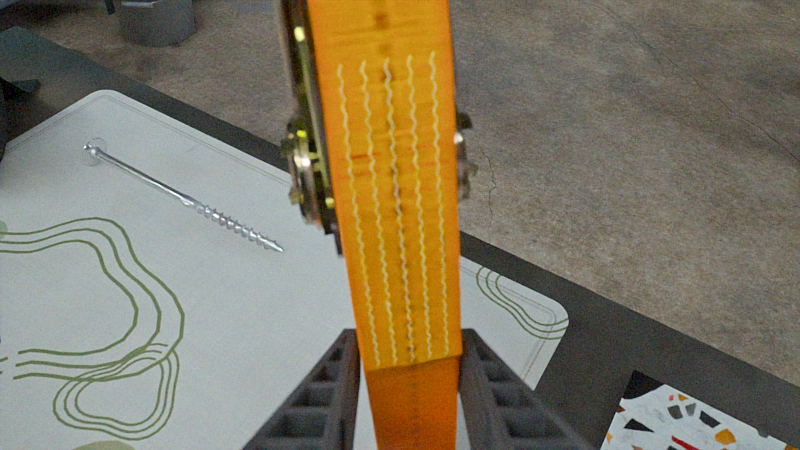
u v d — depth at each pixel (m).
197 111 0.516
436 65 0.125
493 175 1.781
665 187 1.775
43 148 0.474
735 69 2.208
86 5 2.330
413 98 0.126
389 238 0.140
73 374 0.348
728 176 1.818
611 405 0.351
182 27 2.163
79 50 2.126
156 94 0.530
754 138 1.944
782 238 1.658
